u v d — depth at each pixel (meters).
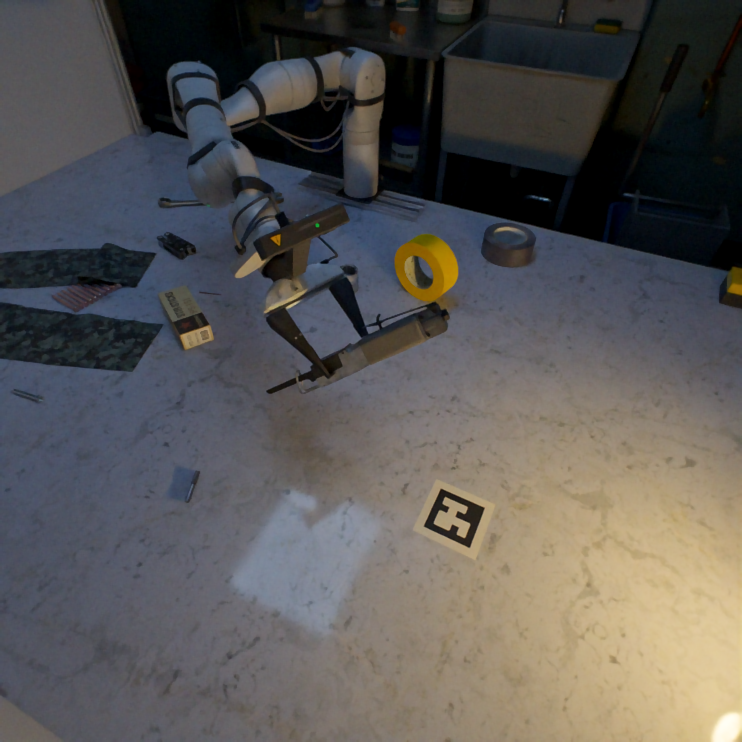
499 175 2.753
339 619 0.667
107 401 0.914
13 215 1.336
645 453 0.854
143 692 0.611
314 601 0.682
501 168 2.724
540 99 1.862
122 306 1.095
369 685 0.618
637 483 0.814
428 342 1.032
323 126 3.011
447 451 0.850
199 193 0.767
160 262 1.207
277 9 2.693
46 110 1.432
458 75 1.924
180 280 1.161
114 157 1.578
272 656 0.637
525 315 1.094
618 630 0.665
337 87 1.217
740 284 1.086
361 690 0.614
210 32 2.939
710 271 1.215
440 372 0.974
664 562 0.727
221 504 0.778
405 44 1.984
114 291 1.130
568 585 0.702
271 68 1.045
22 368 0.967
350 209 1.391
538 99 1.865
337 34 2.063
